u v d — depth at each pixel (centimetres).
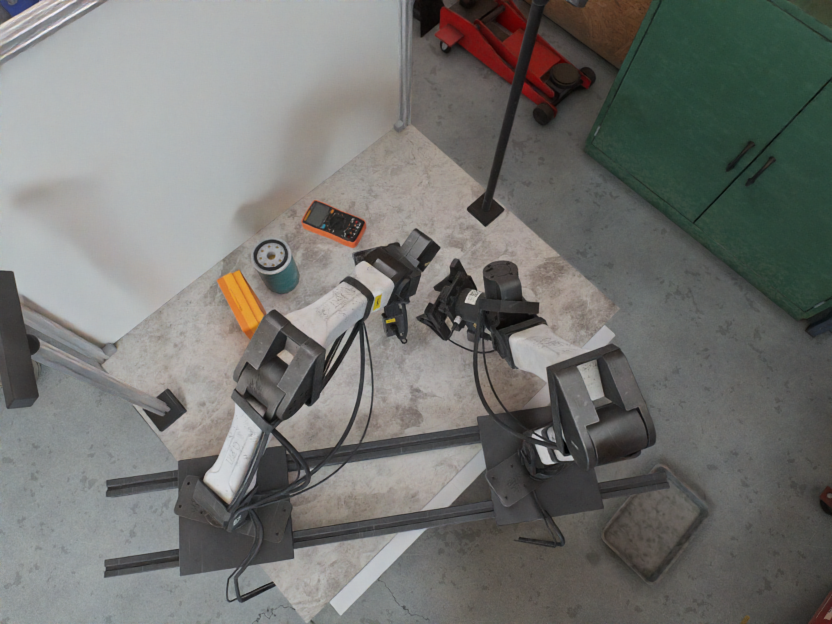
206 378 113.2
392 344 116.2
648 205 216.9
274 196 119.3
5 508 176.1
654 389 192.5
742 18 143.8
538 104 227.5
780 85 148.2
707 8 148.7
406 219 126.1
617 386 67.9
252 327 98.9
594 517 178.2
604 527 173.0
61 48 65.9
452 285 98.6
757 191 176.0
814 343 199.0
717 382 193.7
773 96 151.7
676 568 173.5
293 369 73.1
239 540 99.7
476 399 112.6
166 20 73.0
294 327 74.0
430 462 108.4
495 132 227.1
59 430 184.6
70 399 188.1
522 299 91.3
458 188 129.0
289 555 99.0
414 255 94.3
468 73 237.1
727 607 170.0
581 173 221.3
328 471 107.5
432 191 128.6
